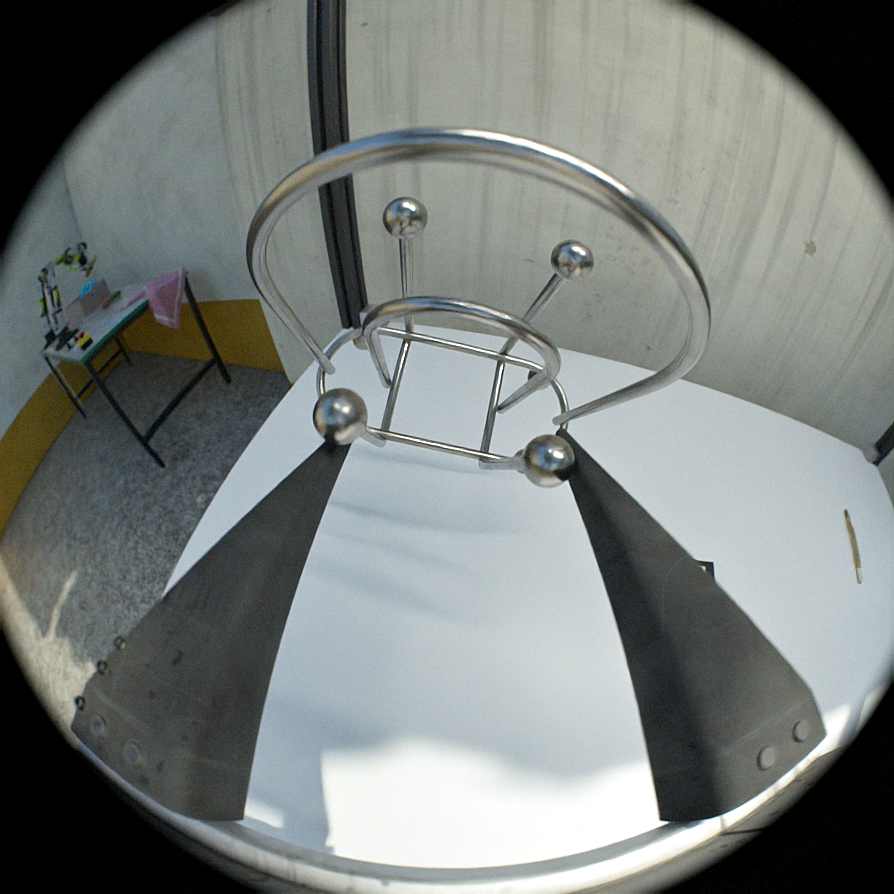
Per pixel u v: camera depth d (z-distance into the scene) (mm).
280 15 188
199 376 1534
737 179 325
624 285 593
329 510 326
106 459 1361
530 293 677
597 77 287
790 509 314
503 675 228
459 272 682
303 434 392
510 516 328
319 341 946
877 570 206
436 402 431
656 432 405
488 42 275
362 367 478
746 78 149
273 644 54
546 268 622
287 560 66
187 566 266
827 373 487
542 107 366
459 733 194
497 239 602
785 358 533
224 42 208
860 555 237
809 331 452
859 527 269
